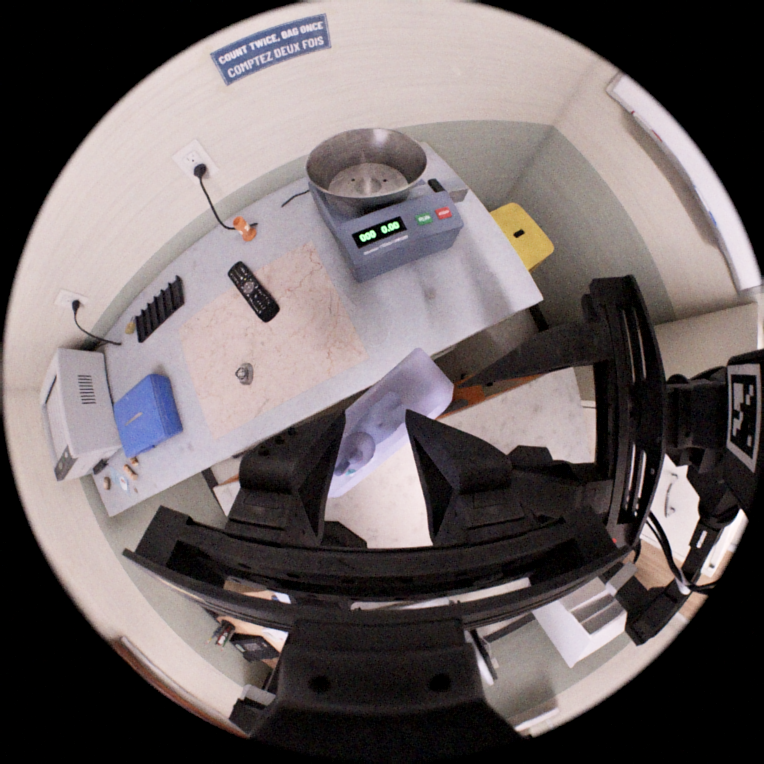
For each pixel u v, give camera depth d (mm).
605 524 82
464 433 97
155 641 267
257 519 56
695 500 181
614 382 89
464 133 521
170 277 497
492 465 70
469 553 52
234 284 478
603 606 779
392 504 489
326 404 499
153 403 409
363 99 325
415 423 121
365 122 403
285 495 66
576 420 503
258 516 57
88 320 379
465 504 65
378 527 487
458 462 72
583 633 563
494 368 127
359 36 143
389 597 59
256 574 51
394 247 404
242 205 501
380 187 410
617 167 379
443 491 101
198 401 492
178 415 485
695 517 172
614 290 86
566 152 526
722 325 217
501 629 1334
